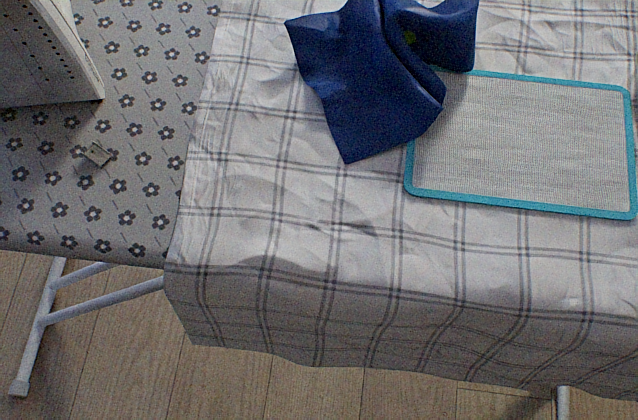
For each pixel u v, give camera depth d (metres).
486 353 0.678
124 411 1.421
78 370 1.456
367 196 0.633
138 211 0.626
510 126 0.663
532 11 0.727
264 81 0.686
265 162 0.647
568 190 0.634
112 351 1.473
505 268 0.601
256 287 0.605
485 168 0.643
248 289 0.607
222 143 0.655
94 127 0.663
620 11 0.728
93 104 0.674
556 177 0.640
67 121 0.665
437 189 0.633
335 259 0.604
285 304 0.616
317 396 1.438
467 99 0.676
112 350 1.474
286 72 0.691
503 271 0.599
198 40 0.708
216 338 0.743
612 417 1.426
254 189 0.635
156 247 0.612
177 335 1.489
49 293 1.496
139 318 1.505
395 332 0.664
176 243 0.609
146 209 0.627
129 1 0.729
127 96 0.678
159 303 1.519
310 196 0.633
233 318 0.672
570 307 0.589
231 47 0.703
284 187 0.636
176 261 0.603
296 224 0.620
